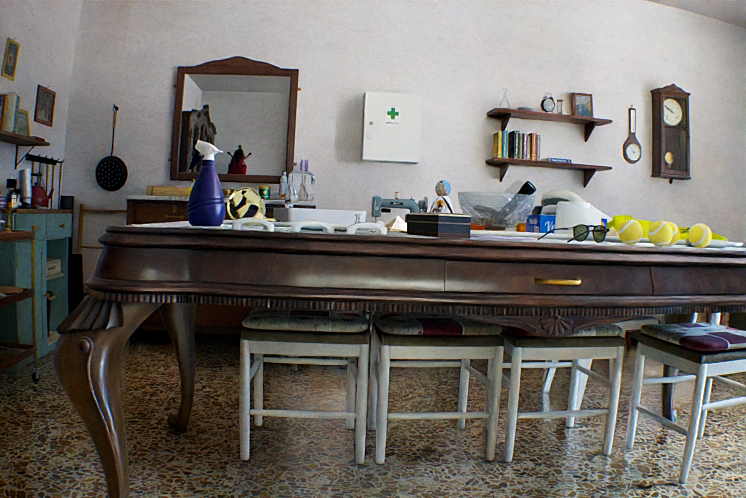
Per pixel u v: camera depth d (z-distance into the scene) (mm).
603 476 1971
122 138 4188
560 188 4519
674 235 1553
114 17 4144
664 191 4611
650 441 2298
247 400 2052
